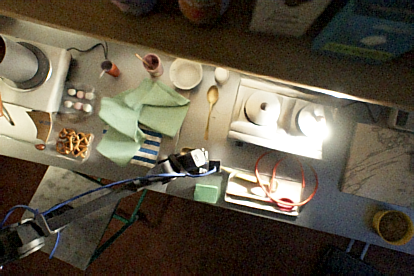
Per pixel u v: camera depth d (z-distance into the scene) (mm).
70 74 913
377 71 405
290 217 887
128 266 1760
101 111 876
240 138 796
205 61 412
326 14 372
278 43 408
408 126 899
